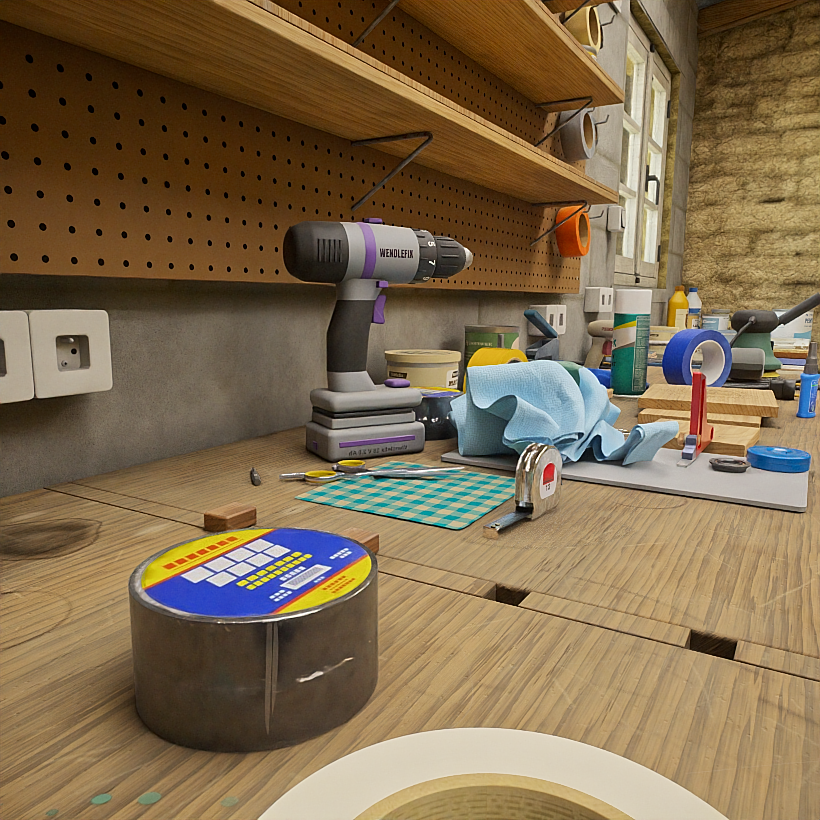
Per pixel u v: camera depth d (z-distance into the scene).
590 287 1.981
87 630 0.346
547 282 1.581
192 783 0.238
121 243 0.614
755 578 0.419
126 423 0.686
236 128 0.719
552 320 1.640
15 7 0.485
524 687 0.299
